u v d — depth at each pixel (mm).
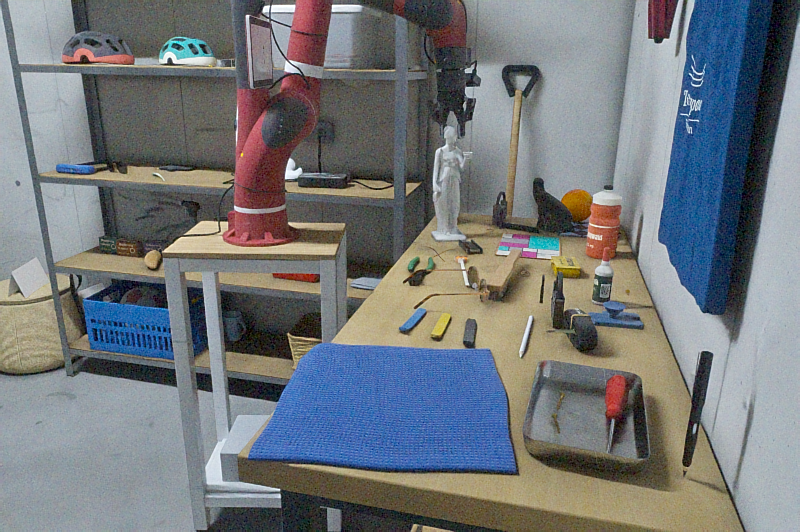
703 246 750
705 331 859
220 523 1838
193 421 1666
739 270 736
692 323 934
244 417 1940
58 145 2797
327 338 1587
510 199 2222
